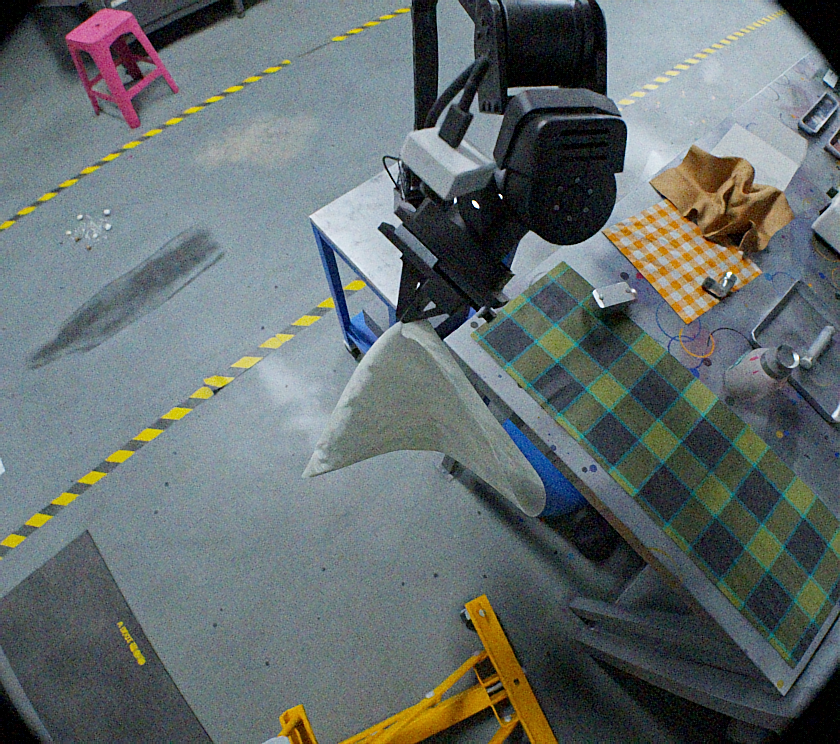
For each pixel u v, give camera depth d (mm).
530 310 717
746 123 911
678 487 606
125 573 1363
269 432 1547
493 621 1227
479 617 1232
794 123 923
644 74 2335
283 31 2495
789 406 651
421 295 348
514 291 732
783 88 980
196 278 1798
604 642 1116
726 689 625
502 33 256
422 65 692
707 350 689
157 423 1560
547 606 1329
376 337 1442
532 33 258
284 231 1887
